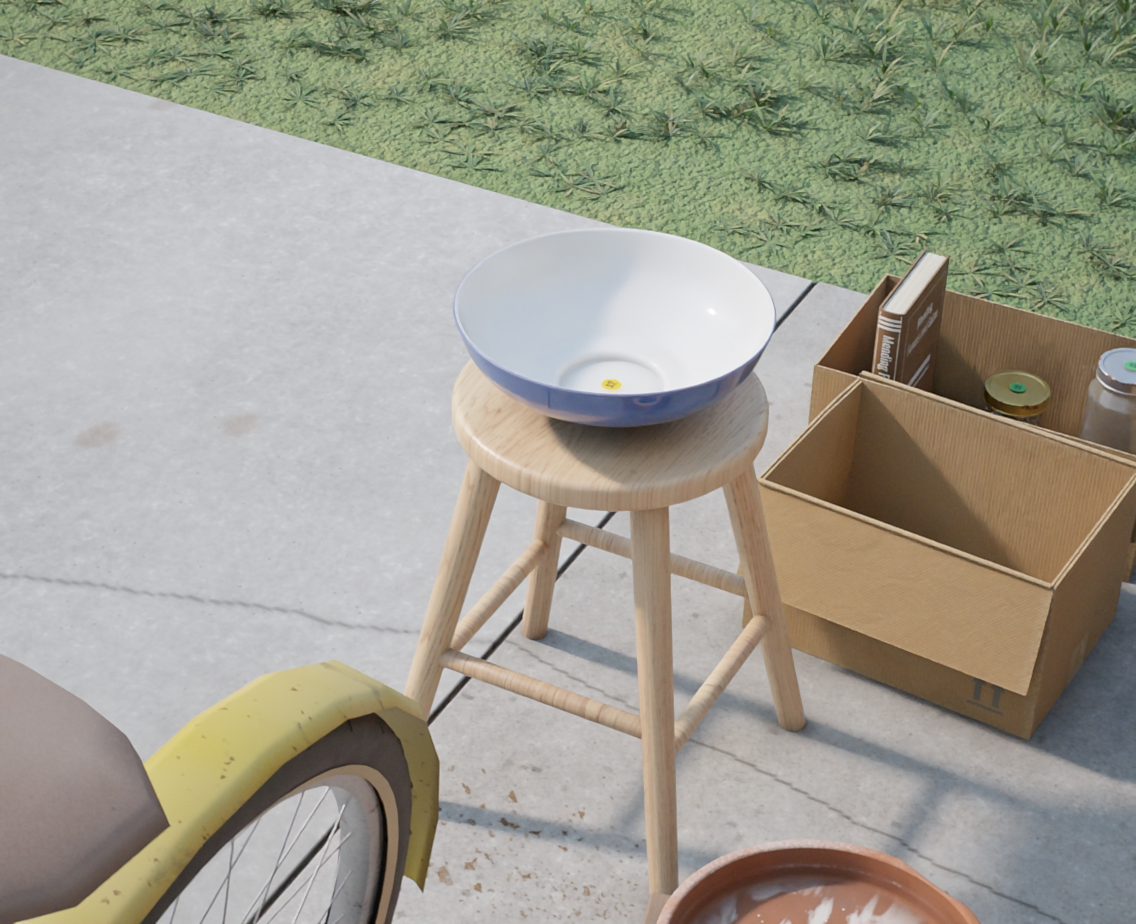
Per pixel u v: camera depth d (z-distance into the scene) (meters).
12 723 1.150
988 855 2.370
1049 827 2.405
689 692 2.561
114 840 1.126
